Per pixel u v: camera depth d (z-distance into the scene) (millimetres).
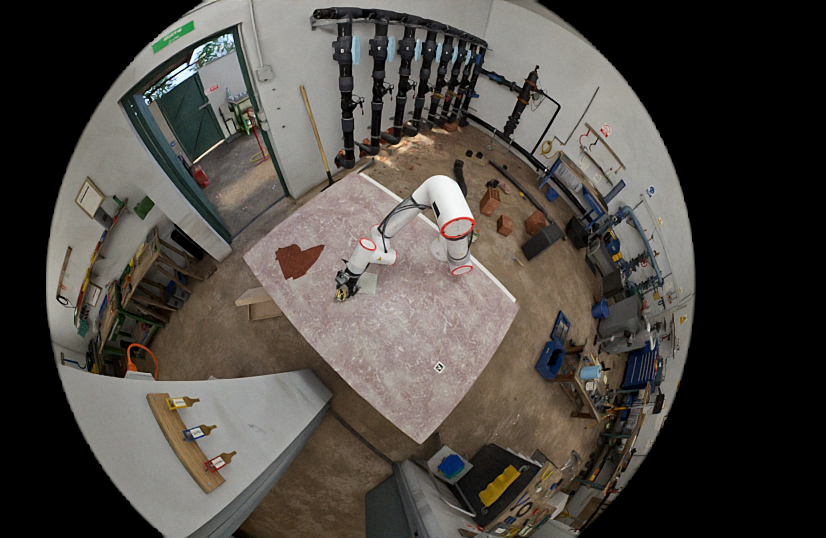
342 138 1997
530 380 1606
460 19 858
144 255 1130
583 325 1802
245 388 600
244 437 384
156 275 1556
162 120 1391
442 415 867
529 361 1678
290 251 1115
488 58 1633
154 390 218
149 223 1162
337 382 1621
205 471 175
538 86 1433
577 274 2071
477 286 1105
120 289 1037
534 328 1801
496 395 1574
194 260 1918
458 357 970
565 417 1386
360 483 1276
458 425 1488
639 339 819
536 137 2285
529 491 546
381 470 1335
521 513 461
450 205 565
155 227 1237
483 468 1105
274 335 1732
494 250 2105
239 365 1612
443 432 1469
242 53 588
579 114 1187
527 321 1828
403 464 1315
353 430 1475
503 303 1074
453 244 739
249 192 2317
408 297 1073
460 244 733
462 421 1500
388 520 734
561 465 1096
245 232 2096
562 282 2010
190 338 1649
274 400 716
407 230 1212
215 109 2185
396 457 1387
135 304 1113
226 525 114
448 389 914
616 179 1278
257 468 316
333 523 1045
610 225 1701
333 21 547
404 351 980
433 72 1786
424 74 1531
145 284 1441
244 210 2210
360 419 1515
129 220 906
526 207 2409
